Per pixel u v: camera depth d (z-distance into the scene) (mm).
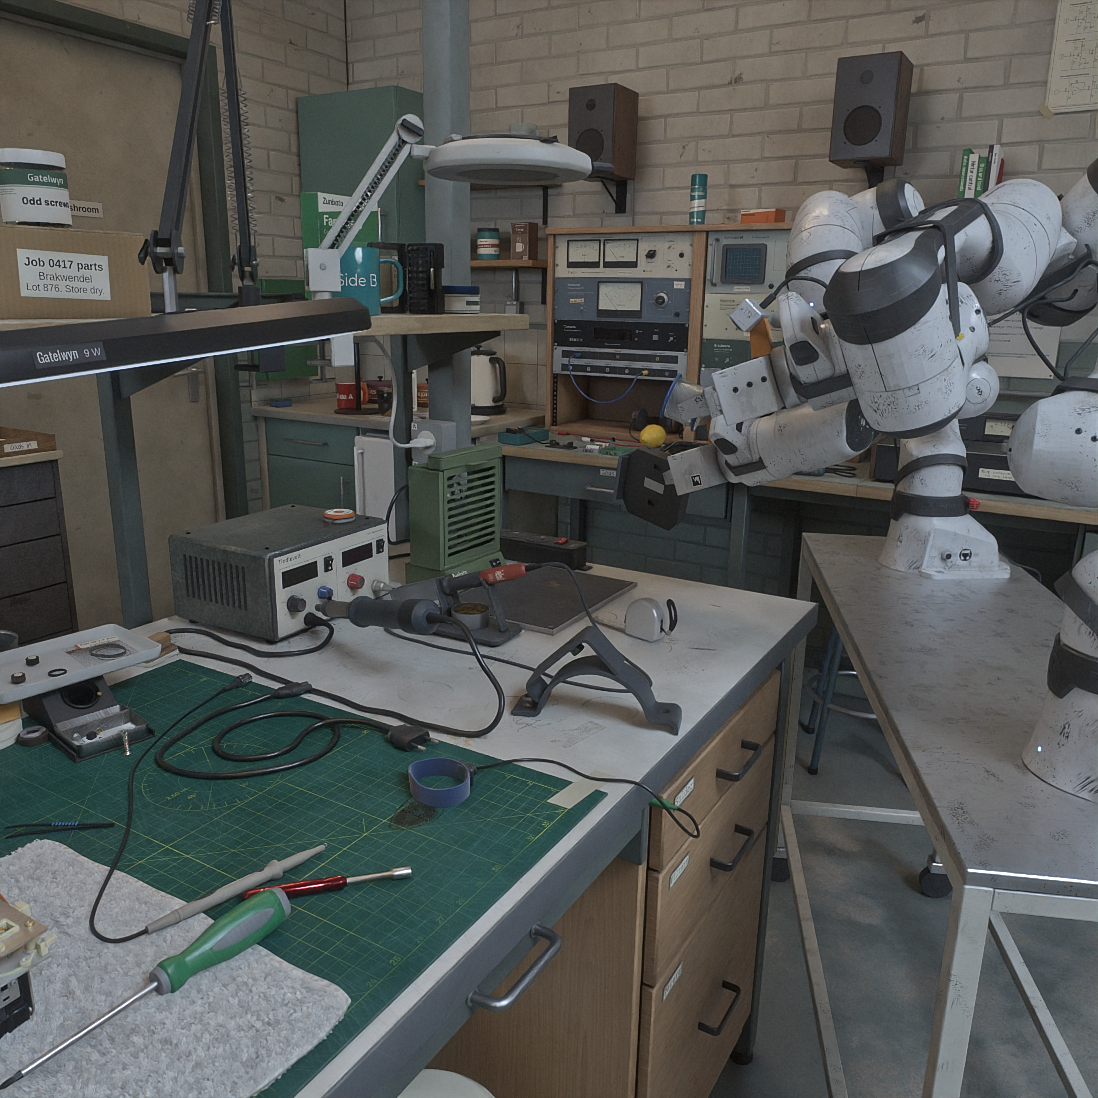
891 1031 1705
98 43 2861
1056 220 993
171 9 2964
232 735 963
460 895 713
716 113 2956
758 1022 1721
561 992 1157
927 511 1638
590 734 985
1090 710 909
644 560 3442
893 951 1915
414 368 1689
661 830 1051
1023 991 1538
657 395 3223
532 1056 1209
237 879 728
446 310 1526
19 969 566
